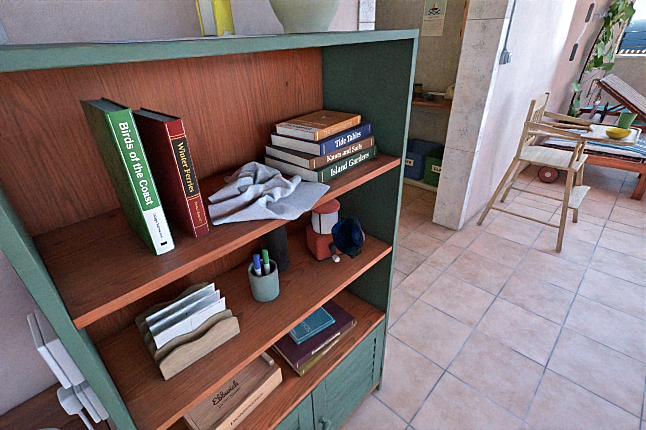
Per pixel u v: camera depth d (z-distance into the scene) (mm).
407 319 1740
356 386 1193
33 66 306
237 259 955
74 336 413
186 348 653
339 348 1048
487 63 1903
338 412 1152
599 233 2375
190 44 397
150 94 645
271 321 769
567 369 1465
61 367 427
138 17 598
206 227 569
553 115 2292
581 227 2451
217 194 652
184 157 497
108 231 592
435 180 2998
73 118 572
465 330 1666
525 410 1317
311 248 978
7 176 536
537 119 2280
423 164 3069
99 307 428
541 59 2552
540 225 2493
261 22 773
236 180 663
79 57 327
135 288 456
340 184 736
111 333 753
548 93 2236
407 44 744
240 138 826
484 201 2752
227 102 768
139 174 458
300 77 899
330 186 729
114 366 680
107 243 558
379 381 1368
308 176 747
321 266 940
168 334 636
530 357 1522
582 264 2083
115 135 425
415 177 3136
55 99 546
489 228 2480
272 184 698
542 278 1982
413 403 1354
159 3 614
